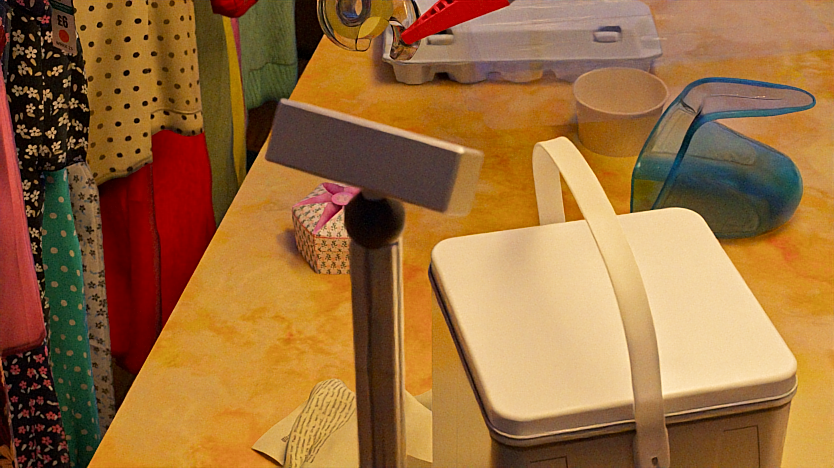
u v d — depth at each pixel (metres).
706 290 0.934
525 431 0.848
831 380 1.265
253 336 1.321
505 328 0.906
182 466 1.192
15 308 1.469
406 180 0.656
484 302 0.927
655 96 1.572
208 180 2.021
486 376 0.871
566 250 0.969
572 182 0.872
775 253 1.411
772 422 0.885
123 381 2.668
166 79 1.791
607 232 0.840
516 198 1.489
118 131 1.813
